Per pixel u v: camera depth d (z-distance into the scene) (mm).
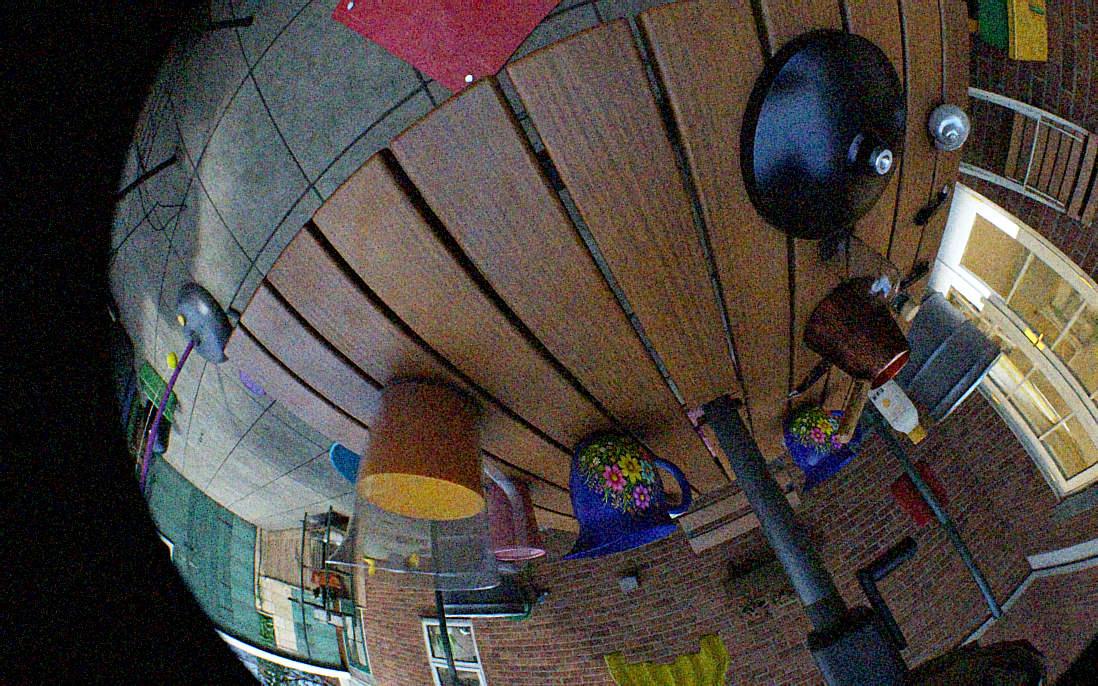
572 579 2279
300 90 381
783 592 1713
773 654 1429
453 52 531
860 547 1818
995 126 885
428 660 1549
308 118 440
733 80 159
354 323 165
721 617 1781
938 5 141
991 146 966
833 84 150
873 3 137
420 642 1726
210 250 383
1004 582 926
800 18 140
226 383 617
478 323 204
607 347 259
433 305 183
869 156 166
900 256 333
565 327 232
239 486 952
